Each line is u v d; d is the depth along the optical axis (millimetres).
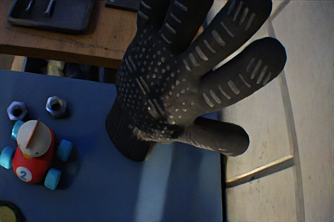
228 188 477
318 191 279
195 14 196
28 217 344
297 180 322
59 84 438
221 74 203
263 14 160
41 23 479
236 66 190
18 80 416
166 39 223
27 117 400
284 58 170
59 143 402
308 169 302
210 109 230
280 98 374
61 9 528
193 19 200
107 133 433
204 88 222
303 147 316
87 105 440
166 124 284
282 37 380
